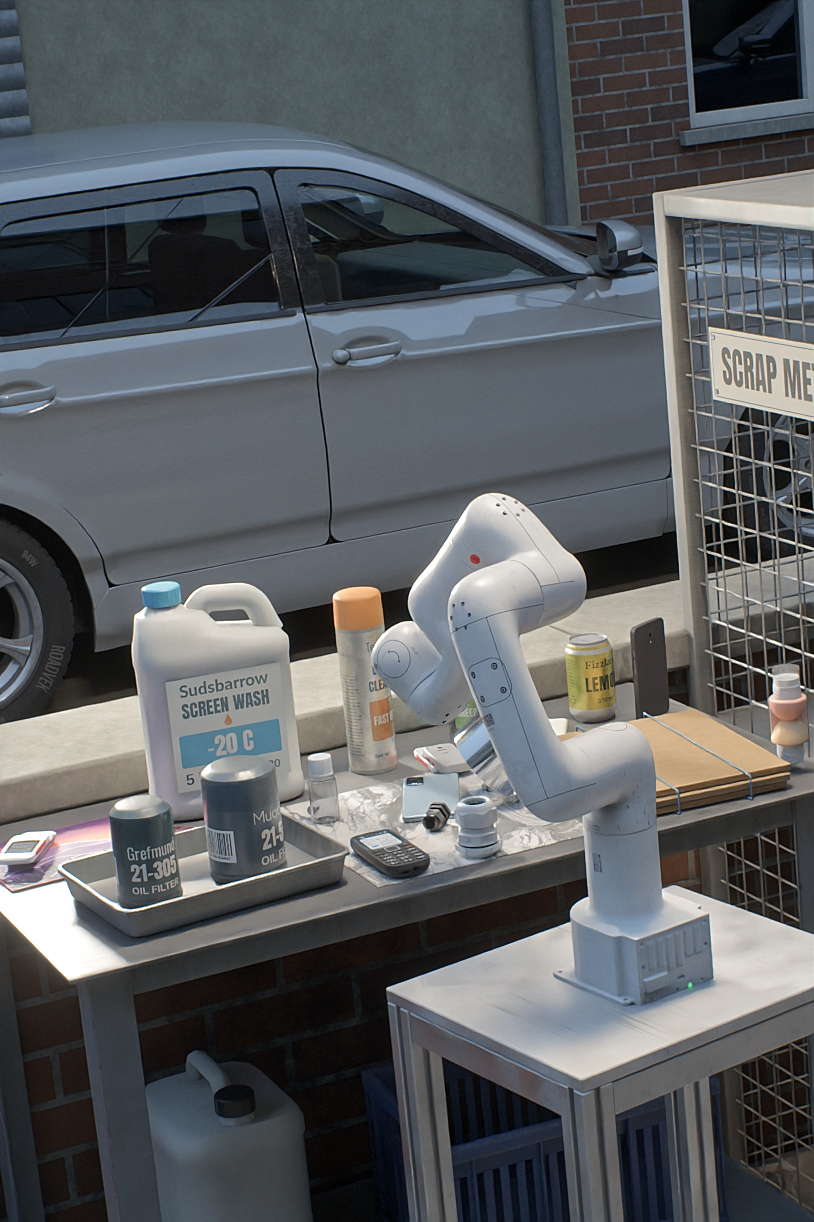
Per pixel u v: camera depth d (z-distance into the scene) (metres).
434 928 3.833
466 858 3.199
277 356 7.066
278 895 3.118
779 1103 4.123
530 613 2.799
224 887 3.070
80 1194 3.673
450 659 2.948
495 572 2.794
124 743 3.599
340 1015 3.794
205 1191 3.429
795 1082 4.161
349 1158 3.844
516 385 7.368
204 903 3.069
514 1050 2.753
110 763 3.546
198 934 3.040
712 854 3.966
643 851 2.846
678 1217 3.242
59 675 6.975
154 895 3.116
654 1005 2.825
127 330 6.914
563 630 3.969
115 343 6.898
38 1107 3.622
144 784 3.572
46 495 6.839
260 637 3.419
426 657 3.005
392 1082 3.672
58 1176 3.653
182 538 7.035
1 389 6.778
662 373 7.553
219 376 6.994
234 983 3.713
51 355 6.829
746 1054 2.794
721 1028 2.765
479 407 7.328
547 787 2.754
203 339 6.992
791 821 3.357
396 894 3.105
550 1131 3.445
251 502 7.094
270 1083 3.560
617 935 2.825
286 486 7.126
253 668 3.419
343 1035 3.802
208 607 3.426
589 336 7.432
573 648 3.669
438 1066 2.953
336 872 3.149
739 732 3.584
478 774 3.349
